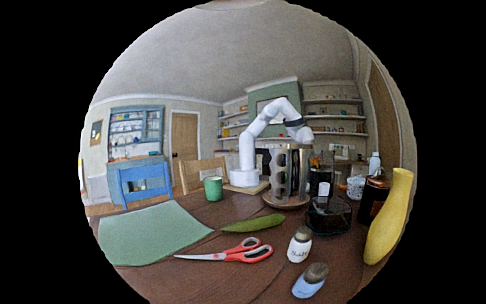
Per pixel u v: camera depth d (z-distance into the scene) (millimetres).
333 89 1913
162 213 362
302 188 413
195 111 3265
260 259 200
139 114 1997
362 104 1499
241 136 638
